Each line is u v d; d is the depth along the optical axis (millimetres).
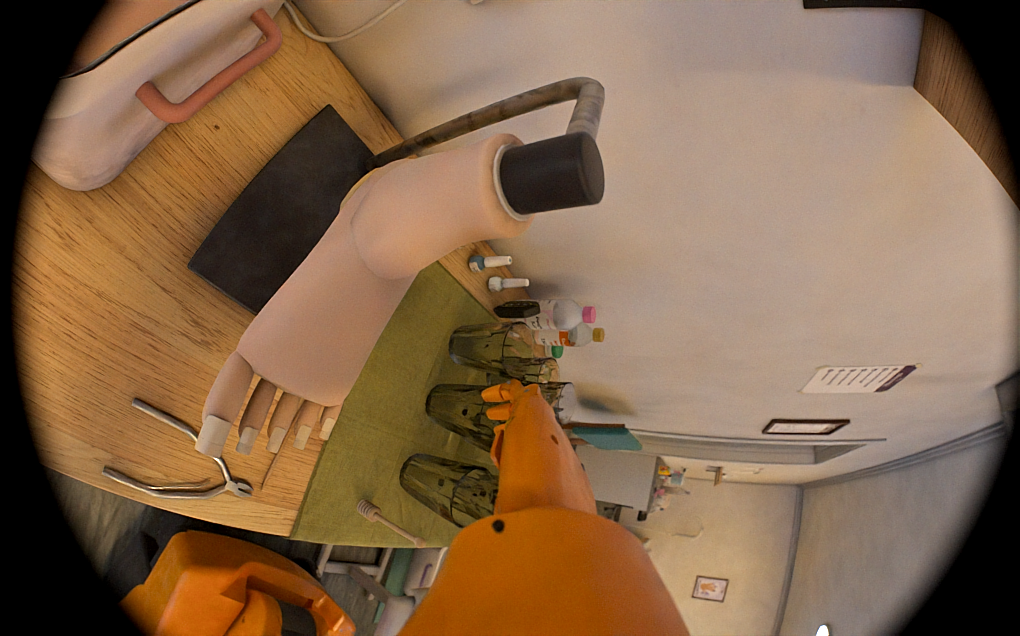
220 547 431
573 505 128
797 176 290
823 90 202
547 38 262
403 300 416
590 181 148
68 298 110
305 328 174
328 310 180
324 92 303
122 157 124
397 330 406
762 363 677
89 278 125
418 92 347
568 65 281
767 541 3064
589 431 1175
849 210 289
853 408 760
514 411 182
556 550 82
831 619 1359
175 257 189
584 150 143
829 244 343
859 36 146
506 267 635
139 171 154
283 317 167
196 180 200
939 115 147
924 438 851
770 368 687
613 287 593
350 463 330
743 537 3265
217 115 207
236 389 149
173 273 188
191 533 409
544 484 124
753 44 201
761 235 381
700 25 207
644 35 233
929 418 667
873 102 182
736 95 249
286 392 185
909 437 881
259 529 224
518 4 237
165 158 172
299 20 250
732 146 297
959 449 755
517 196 162
